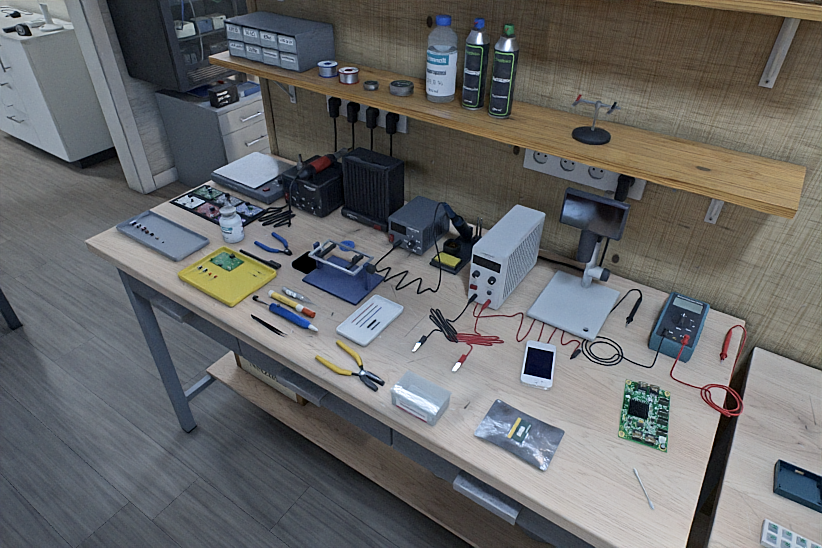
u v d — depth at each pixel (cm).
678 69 107.8
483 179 147.8
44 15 322.2
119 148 327.2
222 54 157.7
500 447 97.2
